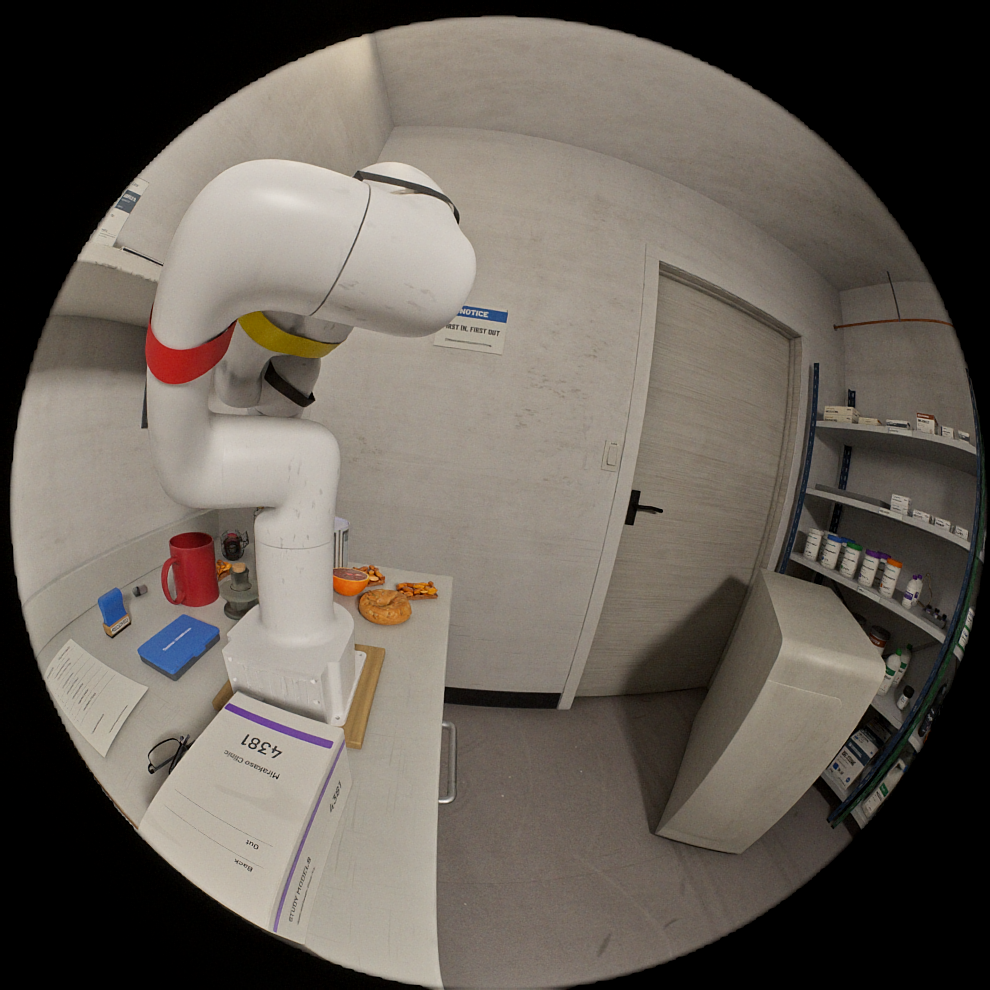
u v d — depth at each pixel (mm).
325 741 197
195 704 239
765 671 661
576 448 1283
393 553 1305
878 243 519
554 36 269
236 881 56
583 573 1387
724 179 886
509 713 1458
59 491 201
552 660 1463
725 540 1512
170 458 159
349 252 122
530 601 1392
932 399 641
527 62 476
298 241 103
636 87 507
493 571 1352
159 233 251
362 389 1174
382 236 125
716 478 1442
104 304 174
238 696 206
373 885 133
